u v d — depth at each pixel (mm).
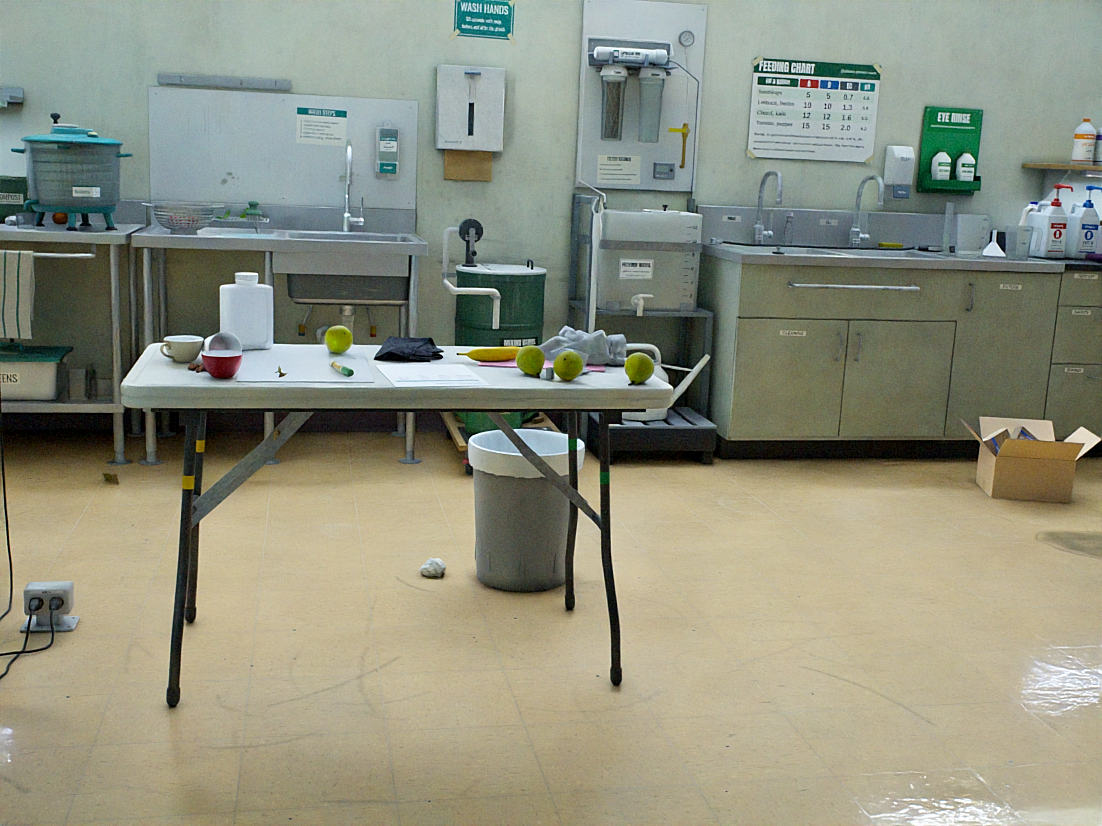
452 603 3478
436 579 3669
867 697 2976
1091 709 2965
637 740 2700
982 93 5837
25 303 4568
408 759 2569
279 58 5195
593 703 2875
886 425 5379
